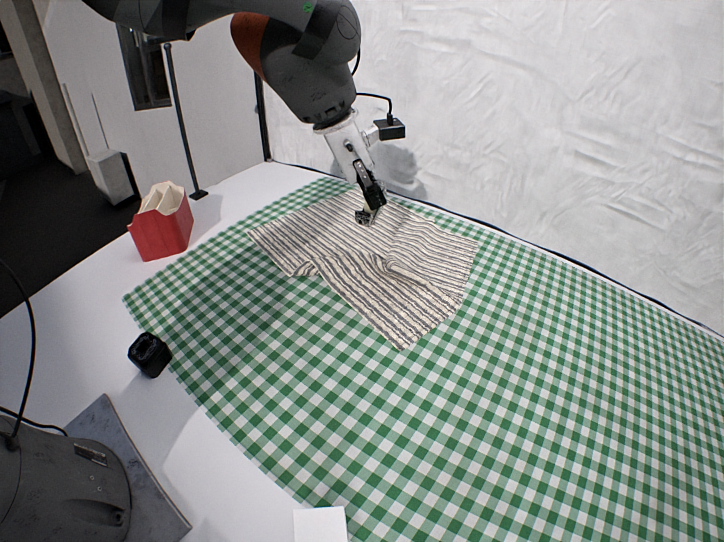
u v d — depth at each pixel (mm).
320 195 993
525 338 543
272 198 988
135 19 172
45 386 413
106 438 353
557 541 261
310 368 507
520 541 273
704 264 465
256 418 431
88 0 137
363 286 655
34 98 4576
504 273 693
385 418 437
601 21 372
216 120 1420
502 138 693
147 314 588
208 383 473
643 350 487
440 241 783
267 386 477
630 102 434
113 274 697
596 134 525
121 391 438
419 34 634
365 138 448
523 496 321
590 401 421
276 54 281
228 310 605
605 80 442
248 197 1003
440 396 462
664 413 370
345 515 312
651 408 384
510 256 745
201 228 858
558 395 441
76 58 2194
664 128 410
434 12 574
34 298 612
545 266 715
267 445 398
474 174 799
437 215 895
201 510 310
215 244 789
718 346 459
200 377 481
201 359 510
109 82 1961
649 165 474
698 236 455
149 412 416
